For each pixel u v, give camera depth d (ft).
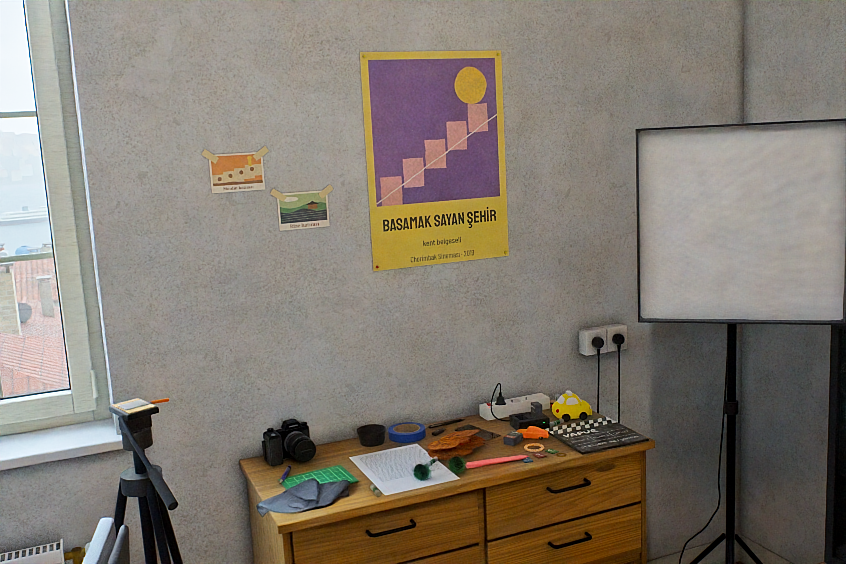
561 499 7.727
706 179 7.343
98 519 7.659
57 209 7.628
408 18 8.191
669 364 9.984
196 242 7.684
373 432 8.434
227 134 7.668
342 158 8.115
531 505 7.607
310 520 6.724
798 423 9.689
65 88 7.591
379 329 8.491
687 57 9.522
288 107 7.851
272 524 7.081
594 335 9.338
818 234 7.162
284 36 7.753
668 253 7.547
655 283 7.633
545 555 7.738
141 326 7.591
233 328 7.916
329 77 7.965
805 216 7.167
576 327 9.406
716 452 10.450
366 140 8.175
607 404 9.707
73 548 7.416
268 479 7.540
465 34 8.443
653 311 7.679
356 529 6.963
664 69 9.422
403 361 8.639
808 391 9.502
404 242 8.465
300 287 8.117
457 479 7.323
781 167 7.157
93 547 5.141
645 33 9.264
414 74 8.279
